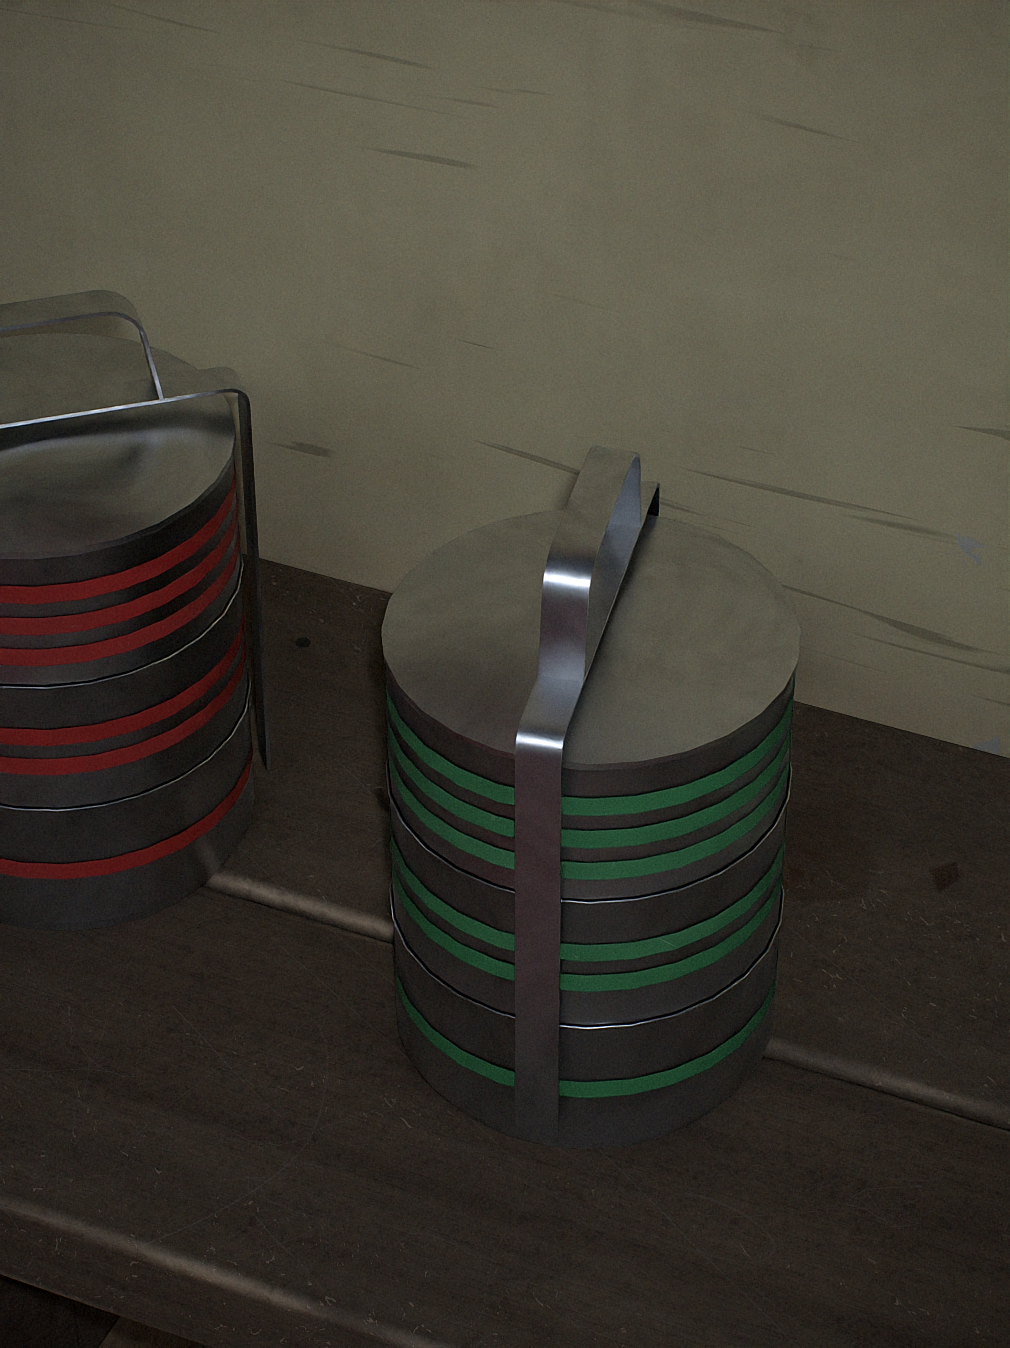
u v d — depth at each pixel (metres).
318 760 1.120
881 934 1.054
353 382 1.199
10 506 0.972
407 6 1.100
